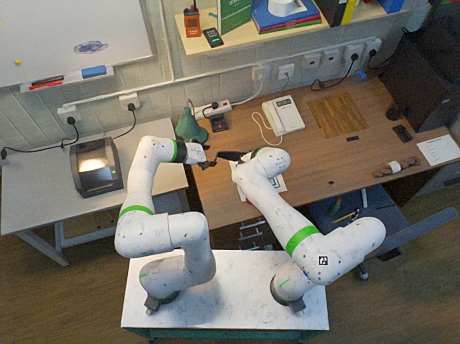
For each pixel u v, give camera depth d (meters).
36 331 2.235
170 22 1.603
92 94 1.826
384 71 2.176
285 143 2.018
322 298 1.672
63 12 1.414
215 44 1.466
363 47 2.103
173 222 1.178
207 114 2.085
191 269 1.413
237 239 2.159
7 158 1.975
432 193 2.685
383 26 2.011
